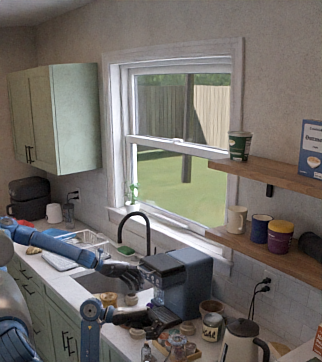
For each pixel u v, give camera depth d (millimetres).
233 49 1474
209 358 1644
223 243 1565
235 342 1414
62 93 2334
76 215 3245
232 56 1491
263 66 1400
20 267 2834
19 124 2918
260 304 1803
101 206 2842
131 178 2578
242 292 1885
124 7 1964
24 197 3135
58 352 2633
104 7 2110
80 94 2393
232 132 1433
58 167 2529
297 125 1369
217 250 2011
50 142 2522
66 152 2512
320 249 1298
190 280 1766
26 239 2014
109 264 2013
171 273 1695
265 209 1633
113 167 2569
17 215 3250
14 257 2925
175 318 1862
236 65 1495
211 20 1523
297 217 1504
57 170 2535
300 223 1500
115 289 2590
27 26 2908
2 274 1449
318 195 1134
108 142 2515
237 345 1413
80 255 1997
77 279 2423
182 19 1657
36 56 3055
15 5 2093
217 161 1477
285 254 1404
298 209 1488
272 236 1378
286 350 1612
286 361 1263
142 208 2562
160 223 2388
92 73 2371
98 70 2376
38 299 2684
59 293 2186
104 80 2330
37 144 2719
